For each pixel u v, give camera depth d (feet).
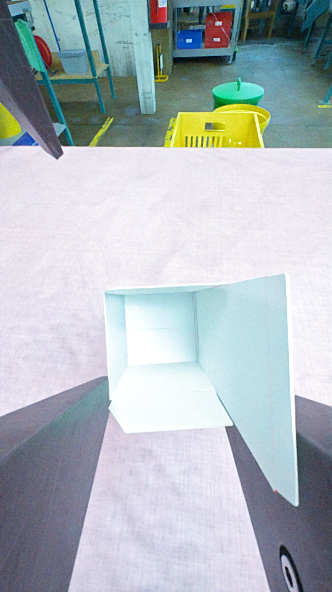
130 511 0.583
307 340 0.814
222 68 10.829
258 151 1.597
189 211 1.258
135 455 0.649
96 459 0.247
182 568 0.525
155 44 9.647
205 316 0.367
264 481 0.172
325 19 10.822
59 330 0.884
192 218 1.223
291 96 8.364
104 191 1.408
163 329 0.473
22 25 4.058
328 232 1.115
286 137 6.571
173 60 12.109
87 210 1.307
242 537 0.548
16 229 1.242
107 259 1.084
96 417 0.252
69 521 0.176
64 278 1.030
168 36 9.399
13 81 0.248
